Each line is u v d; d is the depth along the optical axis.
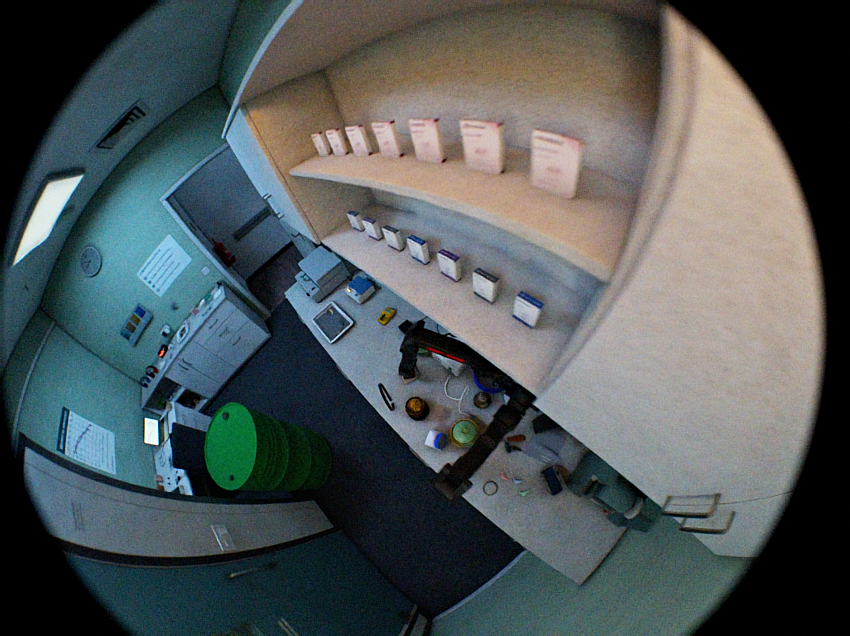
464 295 0.570
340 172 0.426
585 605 0.293
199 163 1.325
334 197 0.795
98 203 0.619
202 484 1.742
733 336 0.056
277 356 2.555
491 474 0.821
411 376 1.098
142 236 1.230
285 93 0.426
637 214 0.147
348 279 1.594
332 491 1.663
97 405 0.863
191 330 1.892
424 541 1.329
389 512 1.503
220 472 1.030
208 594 0.265
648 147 0.160
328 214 0.822
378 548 1.345
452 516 1.402
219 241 2.841
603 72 0.120
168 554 0.277
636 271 0.117
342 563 1.072
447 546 1.275
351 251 0.769
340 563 1.059
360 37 0.228
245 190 2.705
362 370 1.204
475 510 1.391
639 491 0.518
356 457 1.794
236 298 2.361
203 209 2.372
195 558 0.373
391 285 0.641
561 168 0.204
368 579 1.056
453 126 0.409
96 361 1.068
